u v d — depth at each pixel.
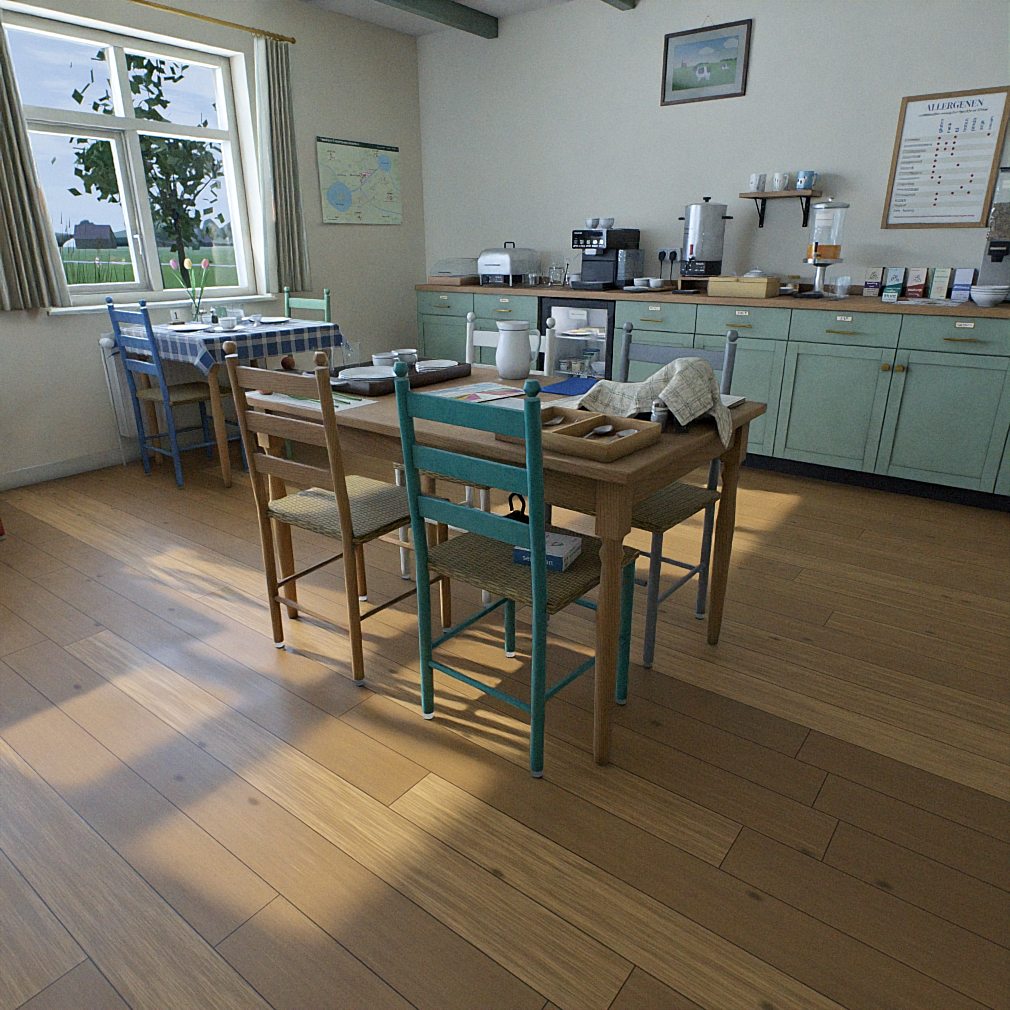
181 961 1.233
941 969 1.216
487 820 1.533
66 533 3.067
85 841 1.482
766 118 3.875
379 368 2.277
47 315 3.599
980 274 3.415
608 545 1.490
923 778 1.649
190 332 3.569
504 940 1.269
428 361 2.407
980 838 1.483
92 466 3.922
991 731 1.807
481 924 1.299
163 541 2.981
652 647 2.053
